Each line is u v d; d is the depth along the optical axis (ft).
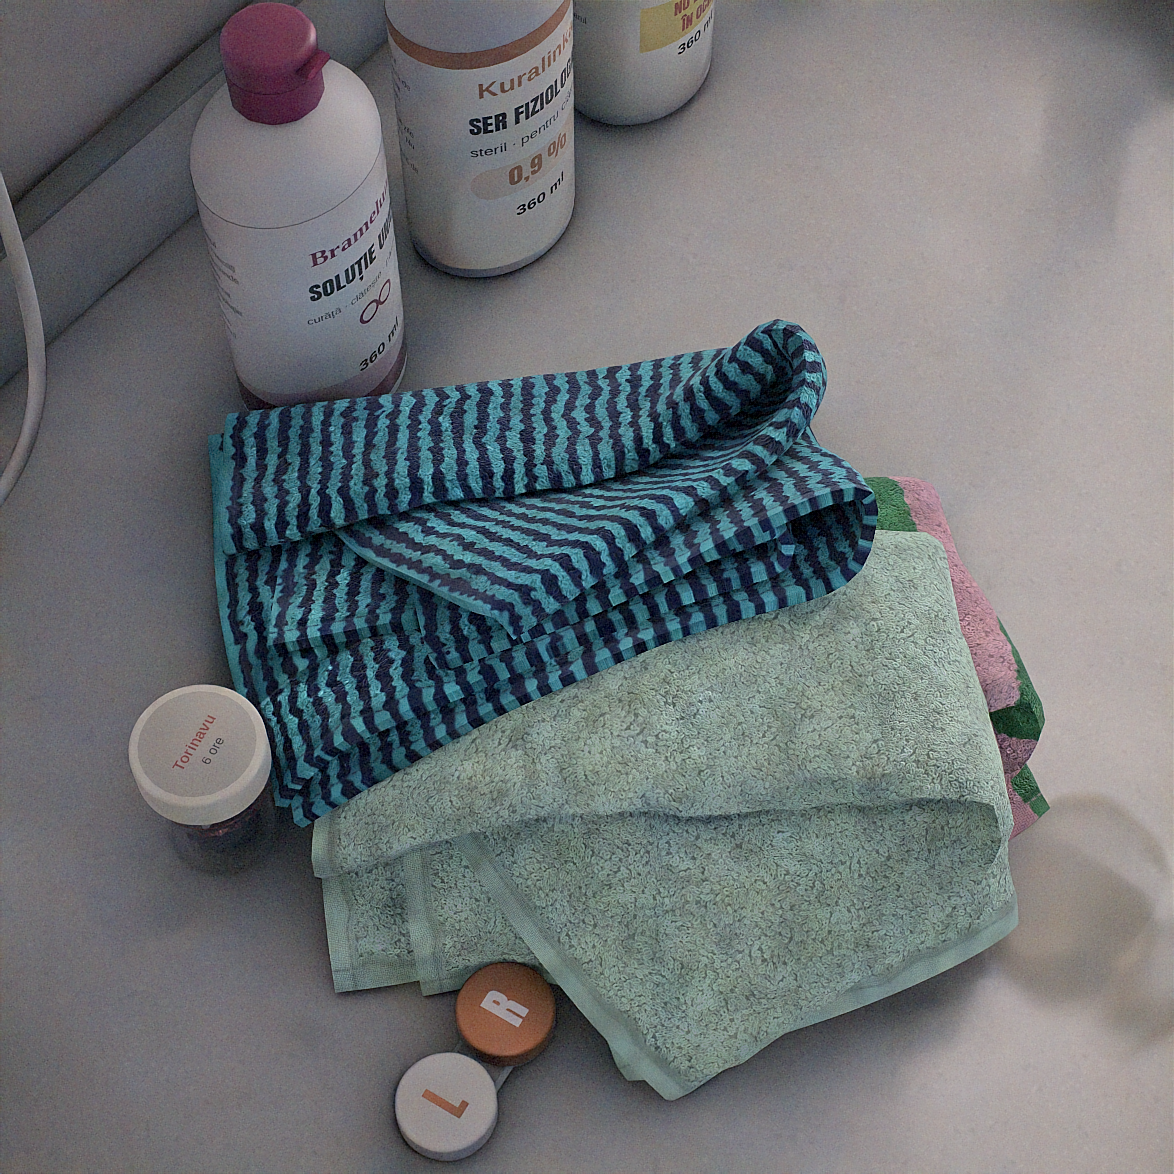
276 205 2.258
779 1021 2.182
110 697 2.444
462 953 2.226
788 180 2.821
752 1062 2.233
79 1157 2.184
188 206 2.762
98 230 2.637
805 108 2.882
